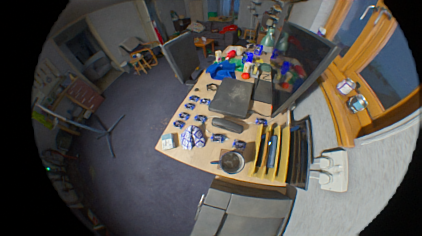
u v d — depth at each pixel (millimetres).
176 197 668
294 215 197
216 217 200
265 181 295
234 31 2305
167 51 555
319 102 380
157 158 902
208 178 827
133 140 989
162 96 1453
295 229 132
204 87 581
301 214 175
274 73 431
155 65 2070
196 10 2969
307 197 214
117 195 498
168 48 551
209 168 327
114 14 902
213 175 848
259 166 279
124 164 778
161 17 2244
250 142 394
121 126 1084
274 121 455
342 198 93
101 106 1276
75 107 806
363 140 126
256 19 2899
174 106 1343
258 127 423
